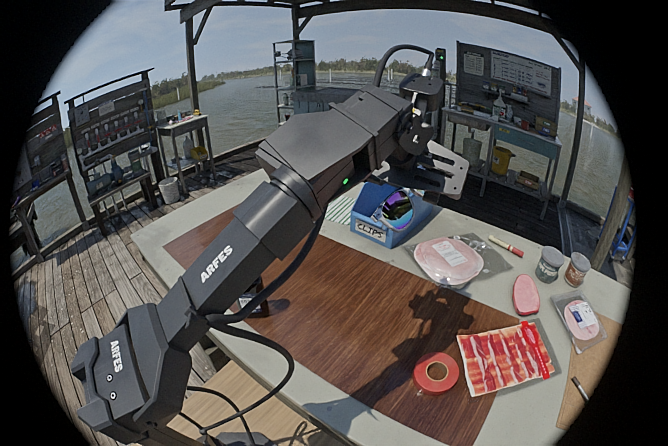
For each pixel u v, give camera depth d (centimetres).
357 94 21.4
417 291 63.3
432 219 89.3
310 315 59.1
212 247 19.7
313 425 51.1
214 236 84.8
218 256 18.8
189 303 16.7
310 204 18.8
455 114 267.5
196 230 88.1
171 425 47.4
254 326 56.7
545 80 209.2
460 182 28.4
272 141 20.5
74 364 15.2
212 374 131.8
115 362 16.4
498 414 35.1
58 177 192.3
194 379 127.8
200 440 32.5
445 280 65.3
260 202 19.2
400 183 31.2
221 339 53.9
